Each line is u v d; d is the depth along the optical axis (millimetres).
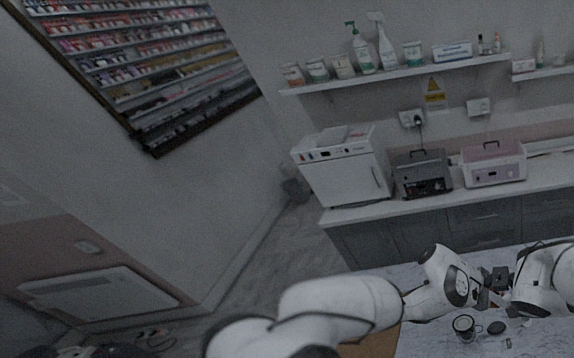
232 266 2887
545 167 1879
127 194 2121
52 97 1814
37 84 1758
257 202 3392
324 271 2836
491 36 1584
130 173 2163
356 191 1726
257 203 3390
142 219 2189
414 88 1715
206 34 3035
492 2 1484
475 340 1219
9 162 1598
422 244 1954
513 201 1788
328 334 408
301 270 2888
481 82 1736
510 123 1931
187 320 2579
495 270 793
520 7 1512
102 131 2037
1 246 1900
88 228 1887
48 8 1844
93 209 1917
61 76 1872
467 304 768
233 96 3222
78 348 2104
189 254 2497
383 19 1397
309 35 1485
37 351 2188
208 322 2532
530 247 689
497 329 1208
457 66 1514
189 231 2531
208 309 2565
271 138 3841
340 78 1526
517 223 1918
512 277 837
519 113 1892
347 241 1855
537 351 1151
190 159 2655
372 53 1571
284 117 1737
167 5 2633
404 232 1862
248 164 3354
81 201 1865
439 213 1782
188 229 2526
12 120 1634
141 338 2460
